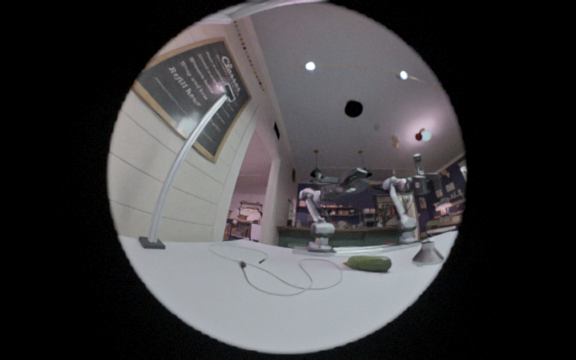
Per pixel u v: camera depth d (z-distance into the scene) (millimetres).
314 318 80
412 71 623
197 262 179
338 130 1980
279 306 106
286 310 98
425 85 663
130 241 93
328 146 2450
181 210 394
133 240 104
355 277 194
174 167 227
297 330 60
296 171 3707
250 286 152
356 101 1226
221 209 653
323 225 518
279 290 154
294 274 236
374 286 133
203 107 472
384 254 338
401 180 478
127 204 163
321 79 1184
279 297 131
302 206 3839
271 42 792
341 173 3524
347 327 55
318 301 120
